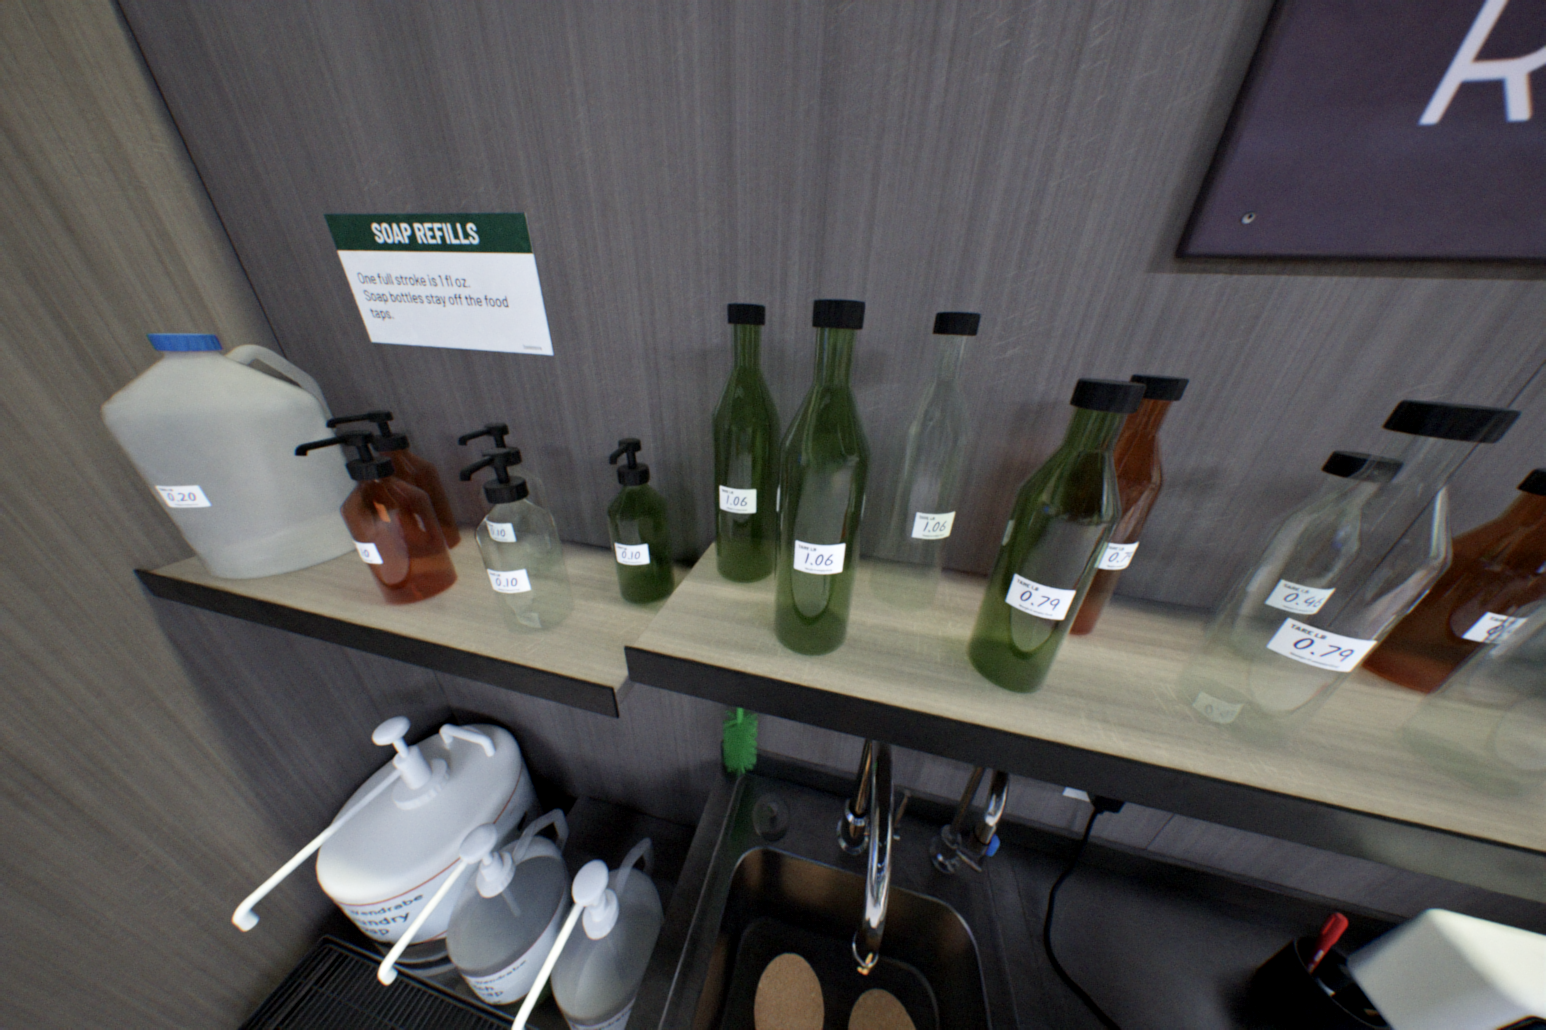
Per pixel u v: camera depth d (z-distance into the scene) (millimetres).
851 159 337
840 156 338
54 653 434
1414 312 298
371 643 414
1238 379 339
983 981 495
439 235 446
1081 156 305
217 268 507
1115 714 295
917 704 295
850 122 328
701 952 506
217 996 591
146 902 516
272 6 391
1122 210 312
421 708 833
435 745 787
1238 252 294
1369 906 537
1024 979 499
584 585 498
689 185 372
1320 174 269
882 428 424
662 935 520
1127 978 504
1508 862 223
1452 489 336
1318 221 278
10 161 381
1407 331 303
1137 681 325
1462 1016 222
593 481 542
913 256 355
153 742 505
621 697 369
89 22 409
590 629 428
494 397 522
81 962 475
